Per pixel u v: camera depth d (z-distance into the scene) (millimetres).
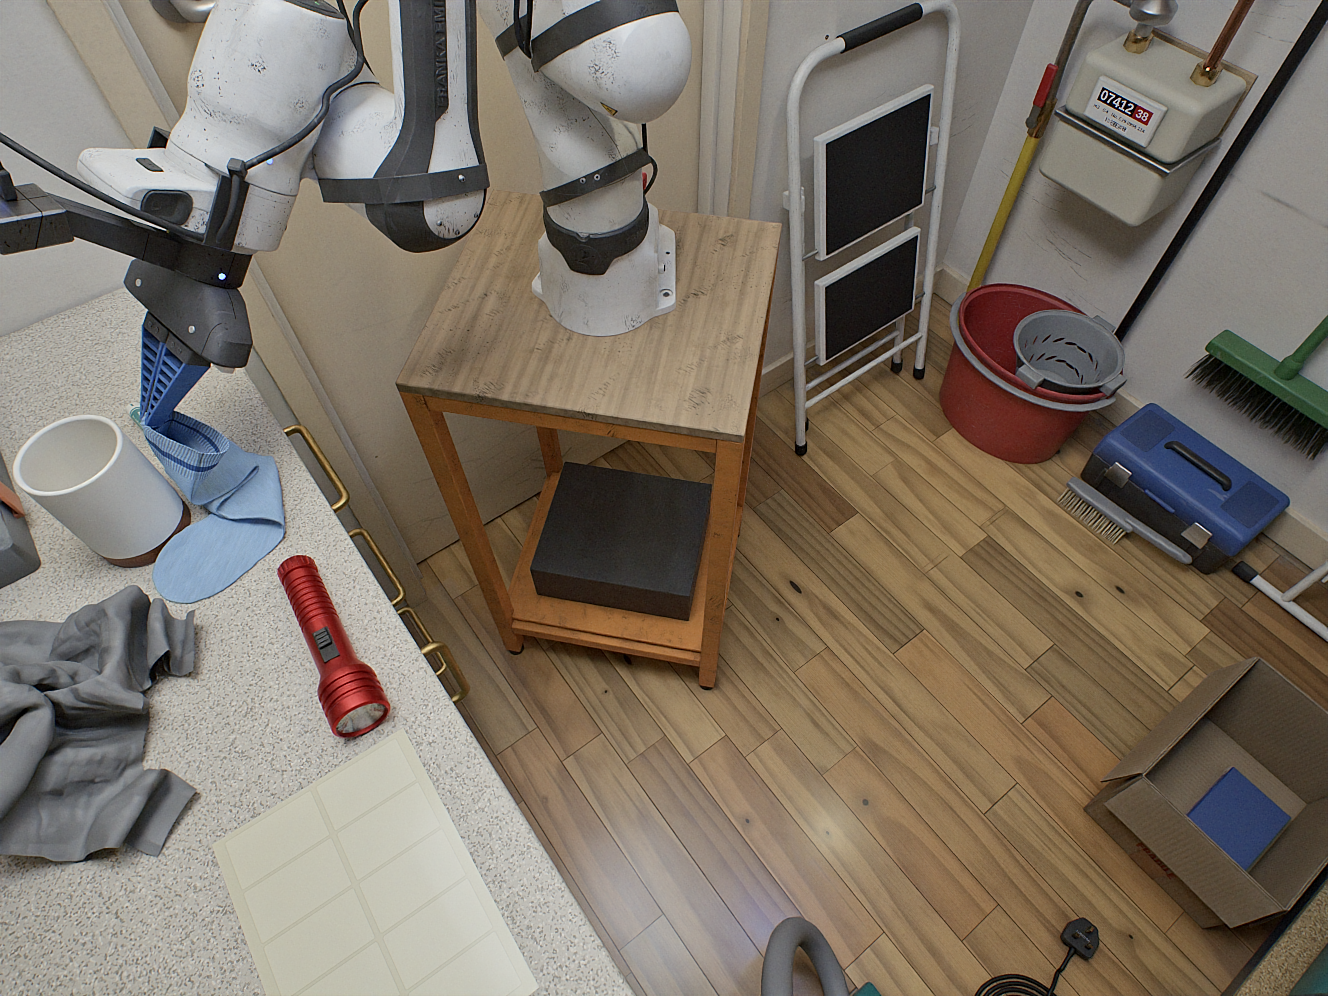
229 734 625
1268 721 1428
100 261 880
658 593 1427
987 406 1793
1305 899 1282
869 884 1386
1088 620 1659
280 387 1114
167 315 624
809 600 1687
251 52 542
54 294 874
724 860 1408
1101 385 1633
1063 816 1446
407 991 529
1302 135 1356
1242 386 1598
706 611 1297
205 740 623
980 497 1829
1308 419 1551
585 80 712
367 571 705
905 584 1707
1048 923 1352
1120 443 1724
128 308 888
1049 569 1725
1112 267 1754
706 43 1257
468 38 578
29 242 511
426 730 626
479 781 605
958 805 1458
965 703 1563
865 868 1400
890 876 1393
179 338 635
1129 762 1350
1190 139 1353
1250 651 1620
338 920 552
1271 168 1417
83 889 565
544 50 730
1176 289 1664
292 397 1137
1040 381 1642
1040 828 1435
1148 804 1278
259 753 617
